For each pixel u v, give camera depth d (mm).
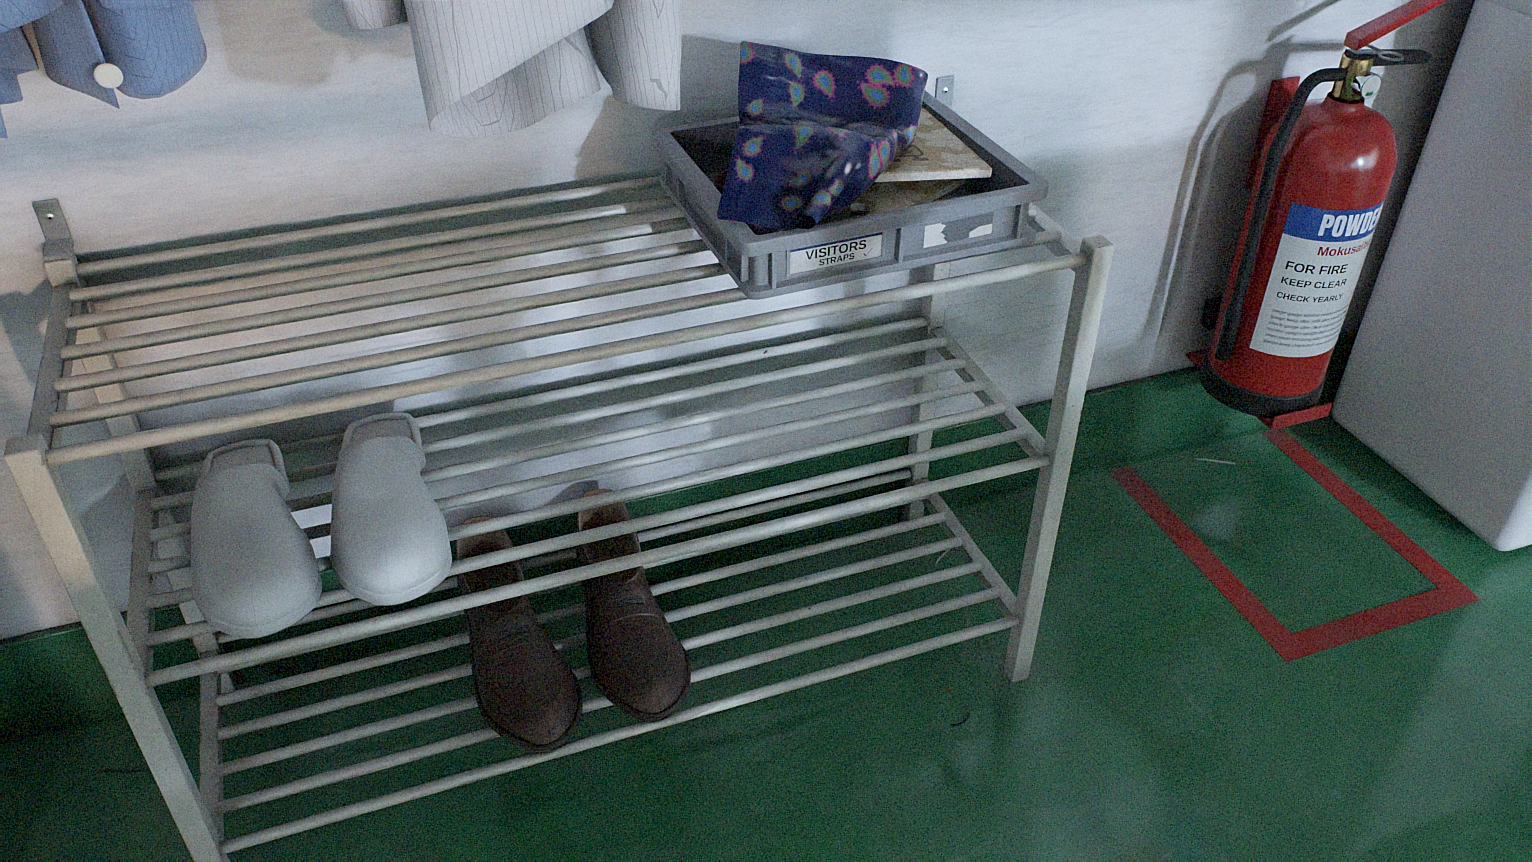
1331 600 1522
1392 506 1668
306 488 1292
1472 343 1537
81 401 1149
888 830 1250
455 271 1211
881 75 1096
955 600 1376
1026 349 1557
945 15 1244
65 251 1038
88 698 1330
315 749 1211
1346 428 1777
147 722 992
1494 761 1327
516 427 1250
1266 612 1503
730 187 995
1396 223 1617
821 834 1246
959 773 1308
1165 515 1647
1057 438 1197
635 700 1223
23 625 1263
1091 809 1273
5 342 1093
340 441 1235
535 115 794
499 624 1246
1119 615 1498
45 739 1331
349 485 1074
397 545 1027
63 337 979
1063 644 1458
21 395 1125
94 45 853
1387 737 1352
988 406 1287
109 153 1034
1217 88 1426
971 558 1450
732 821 1257
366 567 1022
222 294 1013
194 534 1037
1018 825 1257
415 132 1117
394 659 1304
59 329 988
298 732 1342
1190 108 1428
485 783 1291
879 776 1303
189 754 1317
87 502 1210
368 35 1055
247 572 998
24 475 834
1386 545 1605
